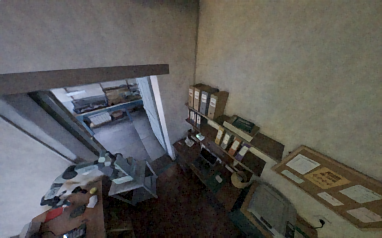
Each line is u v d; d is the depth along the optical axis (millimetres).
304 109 662
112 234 908
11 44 415
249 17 690
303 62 578
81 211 844
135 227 1338
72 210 842
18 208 715
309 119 660
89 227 775
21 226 783
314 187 773
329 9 433
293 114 724
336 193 670
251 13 671
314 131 661
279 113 797
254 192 1155
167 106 1364
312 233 862
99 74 708
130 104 3242
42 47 483
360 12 377
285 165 904
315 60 537
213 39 983
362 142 507
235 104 1102
